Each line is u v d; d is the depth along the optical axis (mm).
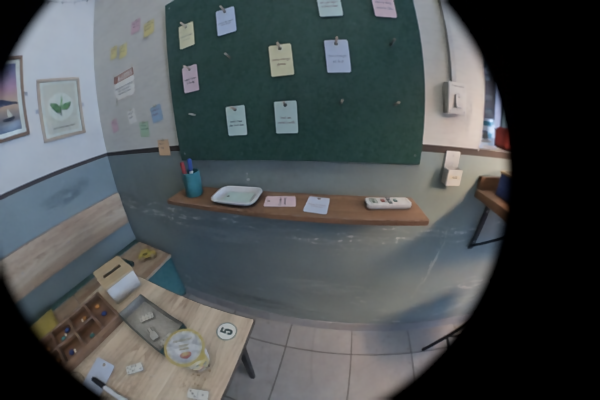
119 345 312
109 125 921
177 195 716
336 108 483
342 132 500
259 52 503
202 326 408
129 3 591
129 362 271
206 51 558
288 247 735
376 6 315
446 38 260
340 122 493
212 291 1098
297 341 816
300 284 790
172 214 940
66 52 627
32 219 554
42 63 513
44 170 632
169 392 219
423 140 412
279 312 937
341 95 464
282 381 592
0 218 381
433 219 461
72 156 795
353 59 412
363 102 446
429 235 482
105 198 1010
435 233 468
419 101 371
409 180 469
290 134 563
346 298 723
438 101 351
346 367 583
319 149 545
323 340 784
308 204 546
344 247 639
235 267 906
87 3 610
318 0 373
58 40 553
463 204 390
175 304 479
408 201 426
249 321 420
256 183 686
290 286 818
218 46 537
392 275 593
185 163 780
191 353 260
